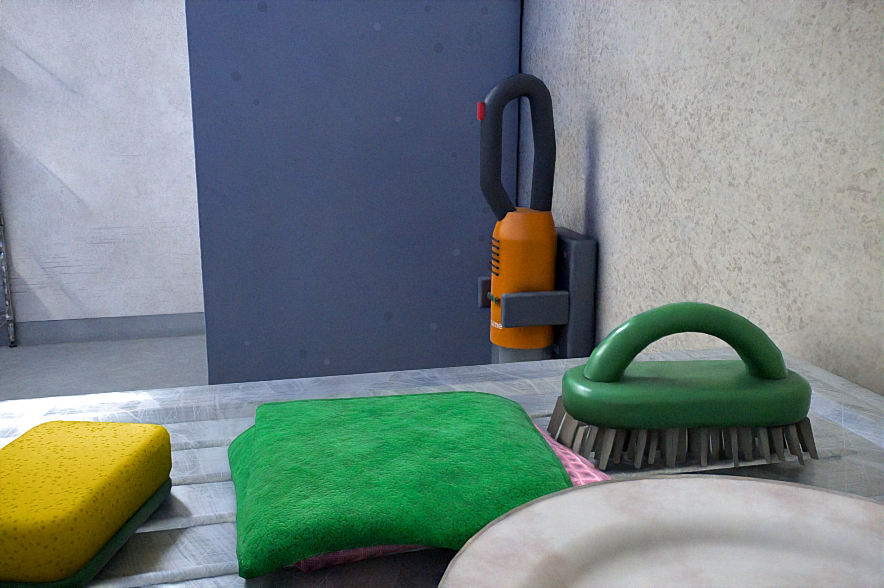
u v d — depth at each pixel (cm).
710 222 78.6
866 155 59.5
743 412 44.2
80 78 360.2
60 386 324.7
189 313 391.3
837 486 43.8
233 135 117.1
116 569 36.0
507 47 123.4
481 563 28.8
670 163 85.1
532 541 30.5
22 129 359.2
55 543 32.8
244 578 34.1
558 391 57.3
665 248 86.9
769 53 69.2
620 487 34.4
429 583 35.0
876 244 59.0
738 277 74.8
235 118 116.7
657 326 45.2
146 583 34.9
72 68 358.7
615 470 44.8
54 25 353.8
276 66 116.5
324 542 34.1
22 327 375.7
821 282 64.5
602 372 45.5
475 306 130.8
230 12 113.6
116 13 358.2
